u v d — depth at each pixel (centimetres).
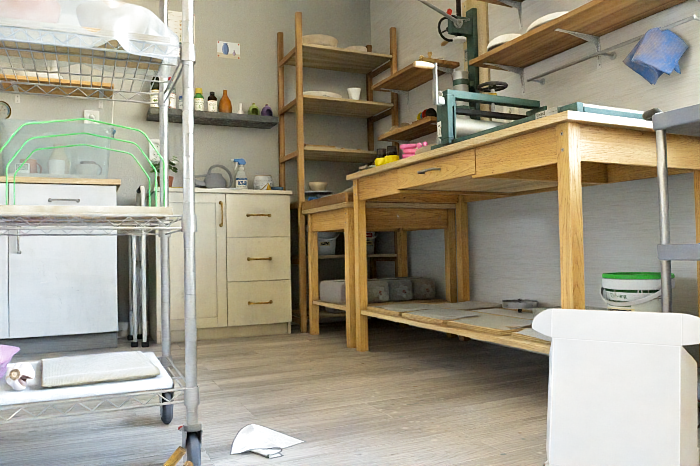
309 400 190.1
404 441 147.7
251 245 333.2
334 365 247.0
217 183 353.5
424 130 335.9
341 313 356.0
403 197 292.5
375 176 263.8
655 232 209.5
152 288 327.3
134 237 303.8
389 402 185.7
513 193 269.0
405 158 232.7
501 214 288.1
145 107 349.4
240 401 190.2
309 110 383.5
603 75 230.2
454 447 142.3
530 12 267.7
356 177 274.8
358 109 383.4
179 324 314.7
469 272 312.3
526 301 260.1
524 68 272.0
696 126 146.2
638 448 104.6
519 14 273.2
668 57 194.7
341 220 298.6
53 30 116.8
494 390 198.0
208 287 322.8
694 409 103.5
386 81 346.2
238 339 324.3
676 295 201.9
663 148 149.6
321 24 400.6
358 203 279.6
